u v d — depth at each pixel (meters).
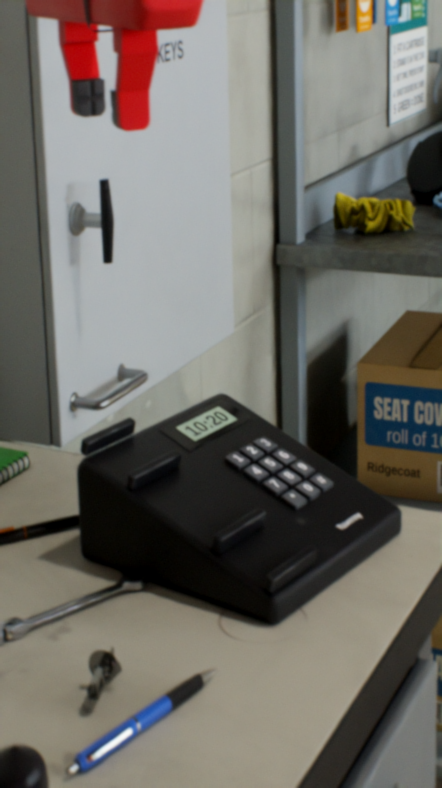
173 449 1.077
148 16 0.640
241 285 2.125
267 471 1.079
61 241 1.453
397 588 0.997
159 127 1.639
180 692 0.853
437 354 2.294
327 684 0.874
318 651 0.914
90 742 0.821
